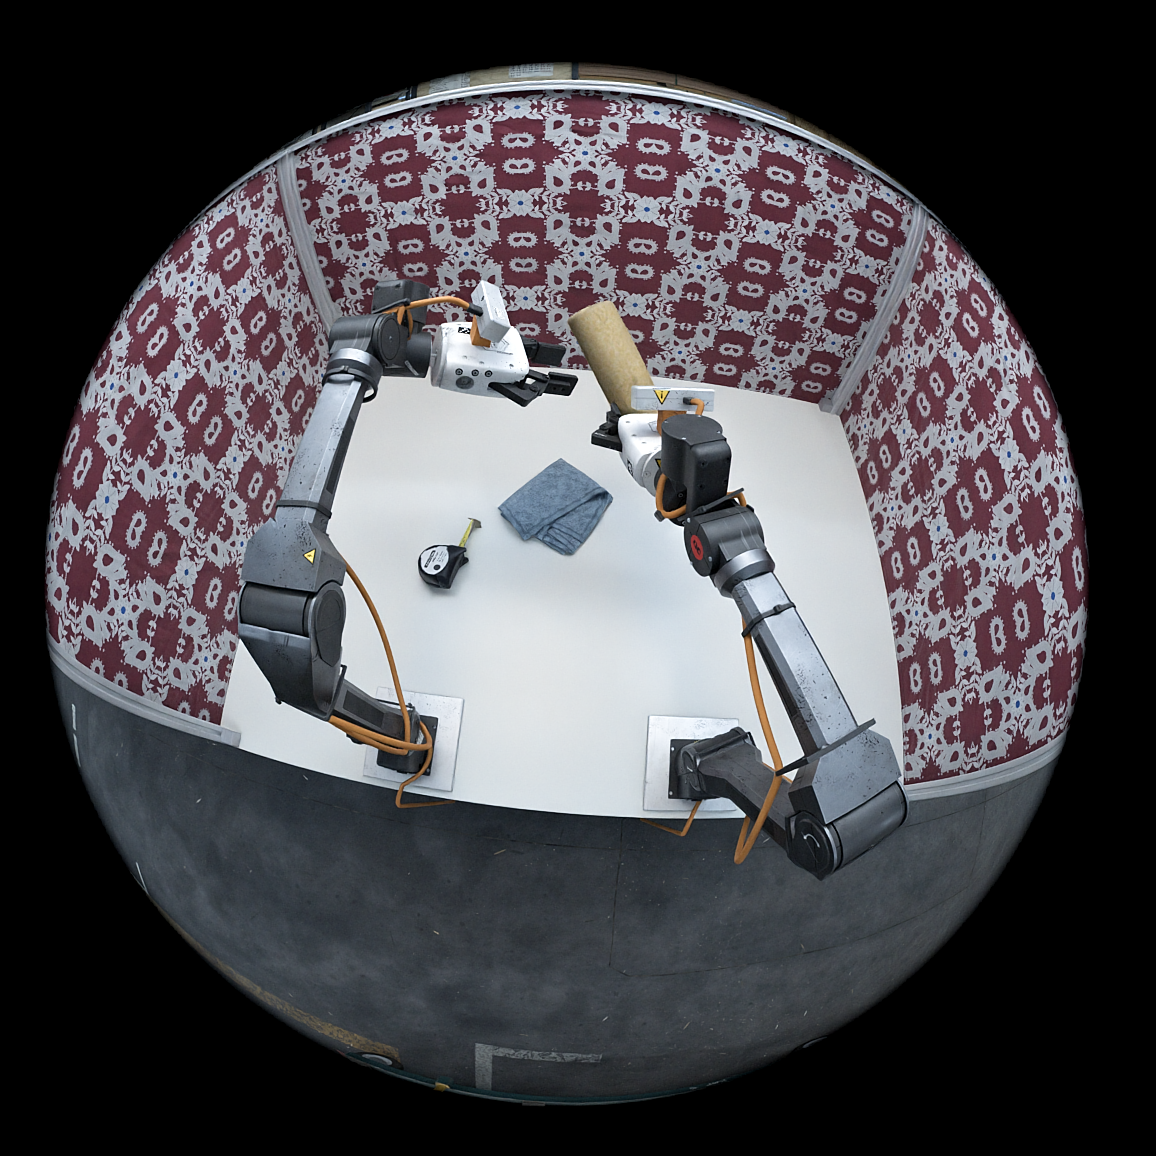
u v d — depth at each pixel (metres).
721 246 0.706
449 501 0.890
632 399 0.489
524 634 0.781
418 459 0.935
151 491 0.496
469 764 0.691
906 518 0.756
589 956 1.152
